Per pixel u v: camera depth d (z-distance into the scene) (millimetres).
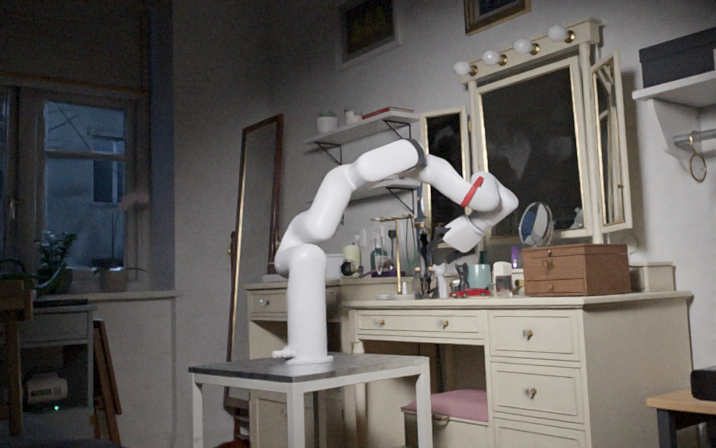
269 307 2920
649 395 1845
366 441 2533
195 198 3561
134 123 3747
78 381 2906
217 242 3608
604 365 1744
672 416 1741
